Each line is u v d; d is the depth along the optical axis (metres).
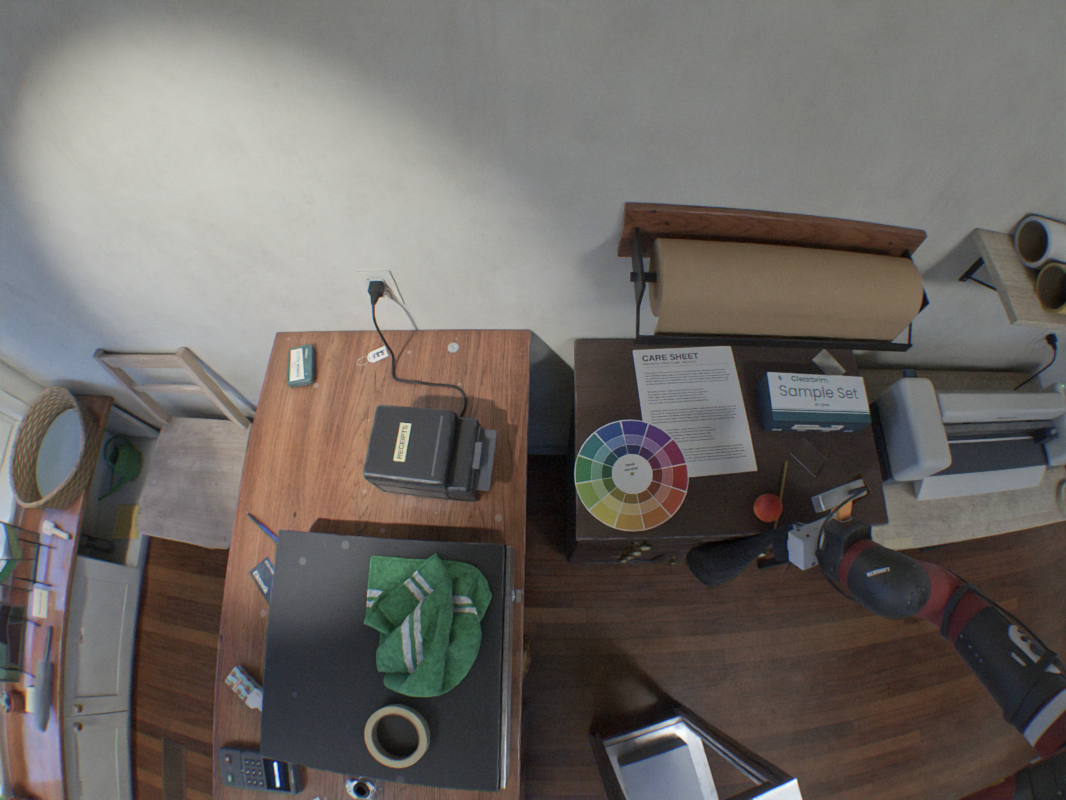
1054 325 0.627
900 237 0.745
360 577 0.788
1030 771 0.255
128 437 1.883
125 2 0.385
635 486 0.977
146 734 1.427
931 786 1.290
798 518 0.940
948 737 1.372
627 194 0.738
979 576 1.644
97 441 1.443
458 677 0.712
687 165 0.677
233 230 0.794
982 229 0.708
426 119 0.613
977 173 0.602
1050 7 0.317
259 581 0.881
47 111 0.489
